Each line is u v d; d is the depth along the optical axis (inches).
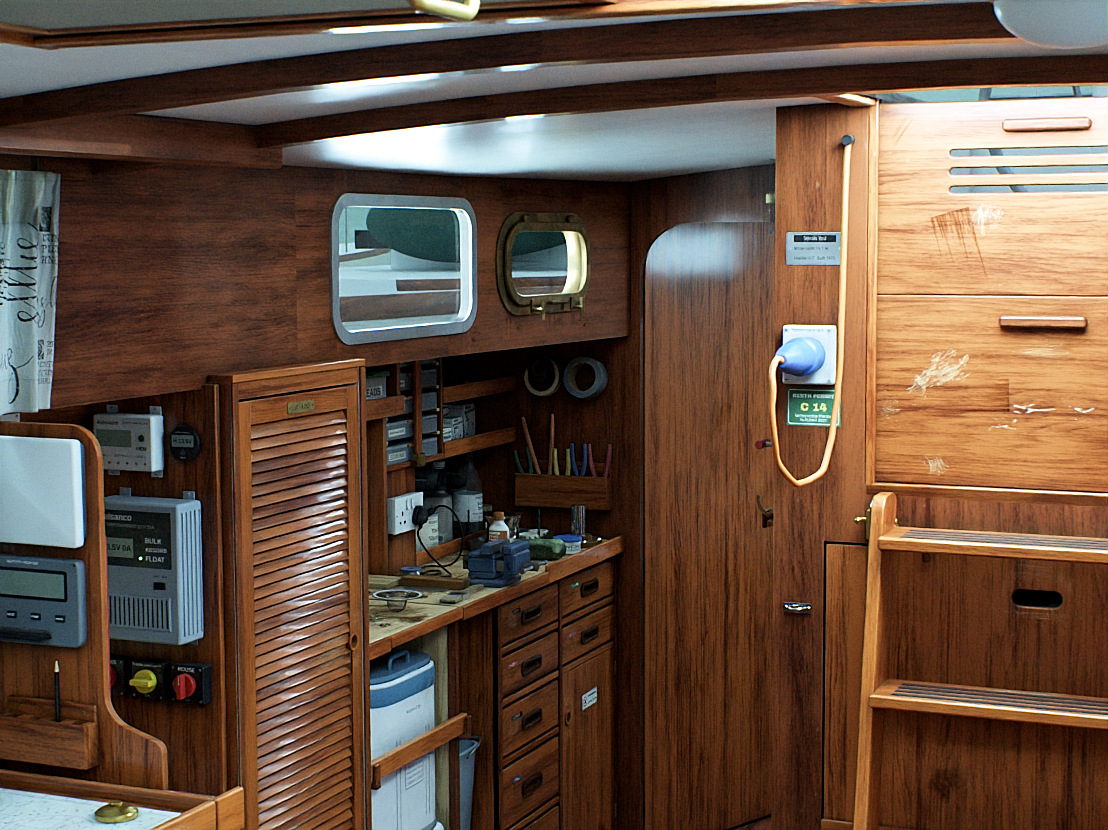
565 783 190.47
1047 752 122.13
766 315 213.56
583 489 200.82
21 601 109.24
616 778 203.30
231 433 130.68
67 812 103.58
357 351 150.51
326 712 144.33
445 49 81.96
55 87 89.63
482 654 175.01
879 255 124.15
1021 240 120.39
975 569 122.99
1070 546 114.80
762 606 216.39
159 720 134.37
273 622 136.94
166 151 104.96
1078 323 118.73
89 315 118.69
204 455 130.85
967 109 121.03
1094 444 119.68
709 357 207.04
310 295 143.51
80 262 117.69
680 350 203.58
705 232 205.25
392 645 153.14
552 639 186.15
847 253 124.52
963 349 122.48
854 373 125.04
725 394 209.36
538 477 202.81
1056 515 120.56
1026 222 120.17
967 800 124.51
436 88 102.16
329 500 143.72
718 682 211.67
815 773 128.57
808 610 127.61
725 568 211.27
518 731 179.25
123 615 131.04
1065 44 60.35
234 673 132.23
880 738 121.13
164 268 125.94
